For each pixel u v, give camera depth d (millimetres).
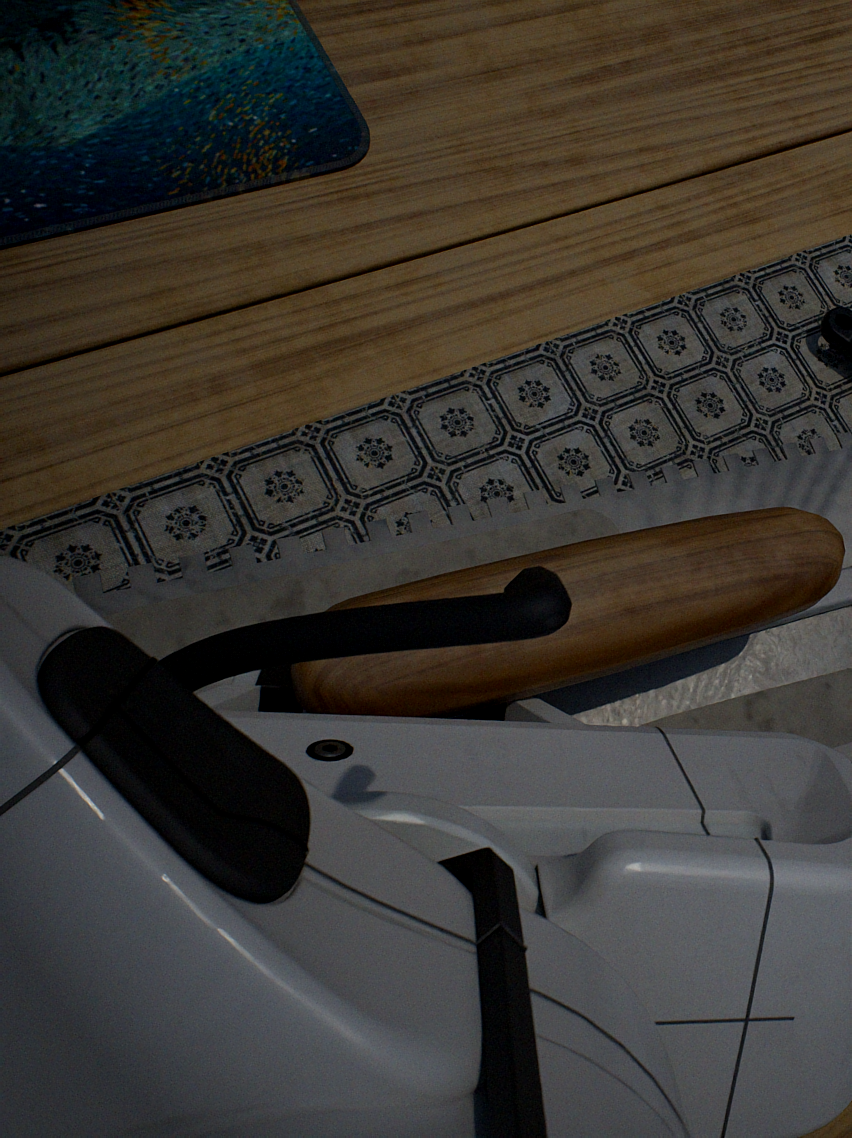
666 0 652
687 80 631
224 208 506
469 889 131
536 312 535
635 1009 132
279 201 516
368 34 573
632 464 516
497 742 218
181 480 449
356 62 563
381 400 490
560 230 560
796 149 636
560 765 213
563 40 614
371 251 521
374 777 197
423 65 576
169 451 453
